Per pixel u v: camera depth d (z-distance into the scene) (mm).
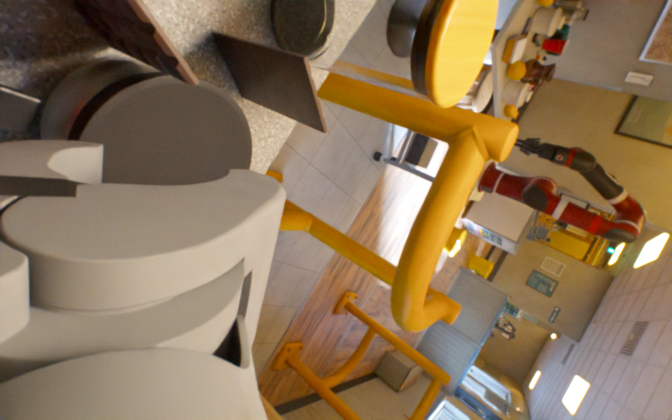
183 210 94
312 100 269
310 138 1856
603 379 5237
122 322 69
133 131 215
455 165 678
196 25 291
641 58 1823
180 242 79
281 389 2945
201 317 76
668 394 3335
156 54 191
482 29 277
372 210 2804
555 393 7573
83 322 67
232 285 90
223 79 331
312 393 3576
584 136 3221
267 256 130
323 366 3481
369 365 4866
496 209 5067
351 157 2239
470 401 7239
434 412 4972
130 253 70
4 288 56
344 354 3820
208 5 291
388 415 4120
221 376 65
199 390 58
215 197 108
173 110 228
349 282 3070
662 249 5840
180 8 276
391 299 813
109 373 54
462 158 673
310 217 1486
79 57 241
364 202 2634
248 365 79
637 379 4143
